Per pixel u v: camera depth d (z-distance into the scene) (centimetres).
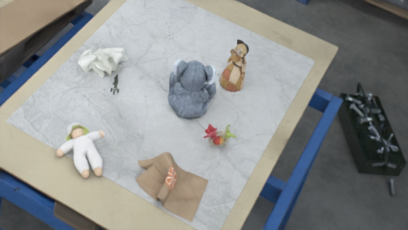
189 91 261.6
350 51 447.9
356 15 475.9
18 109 256.4
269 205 353.2
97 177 240.3
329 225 350.6
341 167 378.2
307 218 351.4
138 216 231.9
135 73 278.4
